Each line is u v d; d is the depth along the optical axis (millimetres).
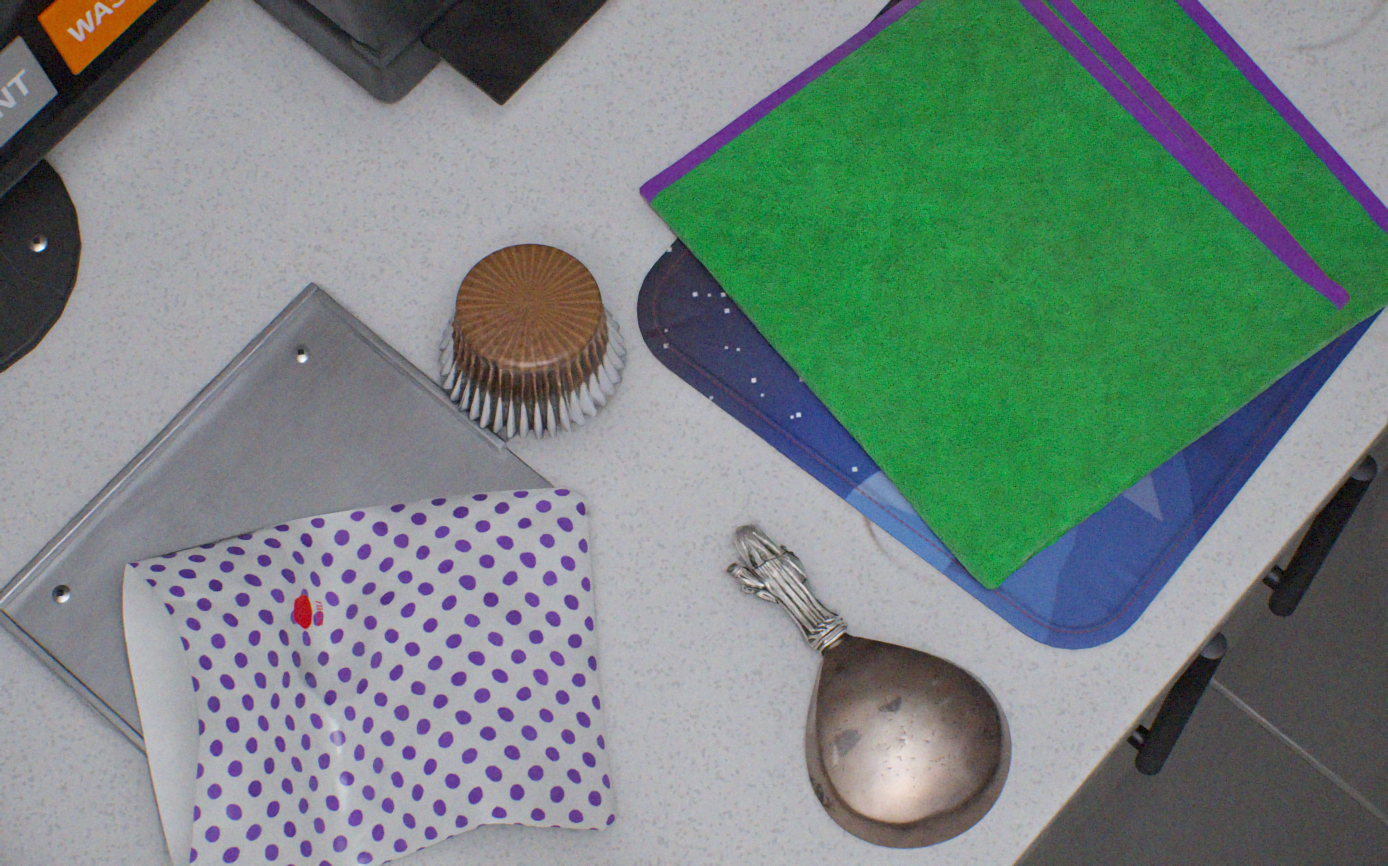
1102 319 1060
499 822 979
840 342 1056
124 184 1094
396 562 1028
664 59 1111
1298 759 1957
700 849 1001
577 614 1024
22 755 1015
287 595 1009
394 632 1013
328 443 1053
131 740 1008
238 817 975
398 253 1083
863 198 1078
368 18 1043
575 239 1084
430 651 1007
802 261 1069
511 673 1005
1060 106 1091
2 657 1028
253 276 1080
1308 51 1111
